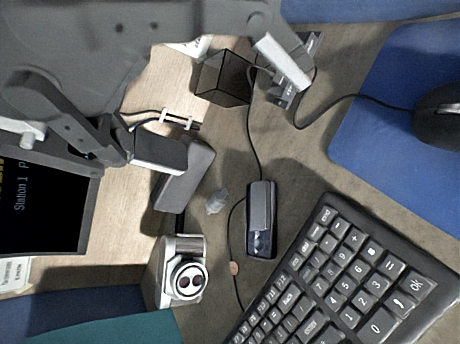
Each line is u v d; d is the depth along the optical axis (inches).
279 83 12.25
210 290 15.23
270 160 13.16
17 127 3.45
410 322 6.10
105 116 3.95
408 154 7.27
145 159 4.79
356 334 6.90
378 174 8.05
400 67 7.90
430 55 7.18
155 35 2.20
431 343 6.08
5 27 2.01
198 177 17.96
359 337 6.81
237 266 13.28
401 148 7.50
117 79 2.84
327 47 11.12
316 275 8.72
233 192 15.32
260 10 2.33
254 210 12.05
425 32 7.42
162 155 5.22
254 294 12.00
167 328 17.20
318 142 10.76
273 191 12.00
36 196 13.27
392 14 8.19
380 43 8.81
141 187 20.90
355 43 9.80
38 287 20.10
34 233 14.25
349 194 9.02
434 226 6.42
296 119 12.13
